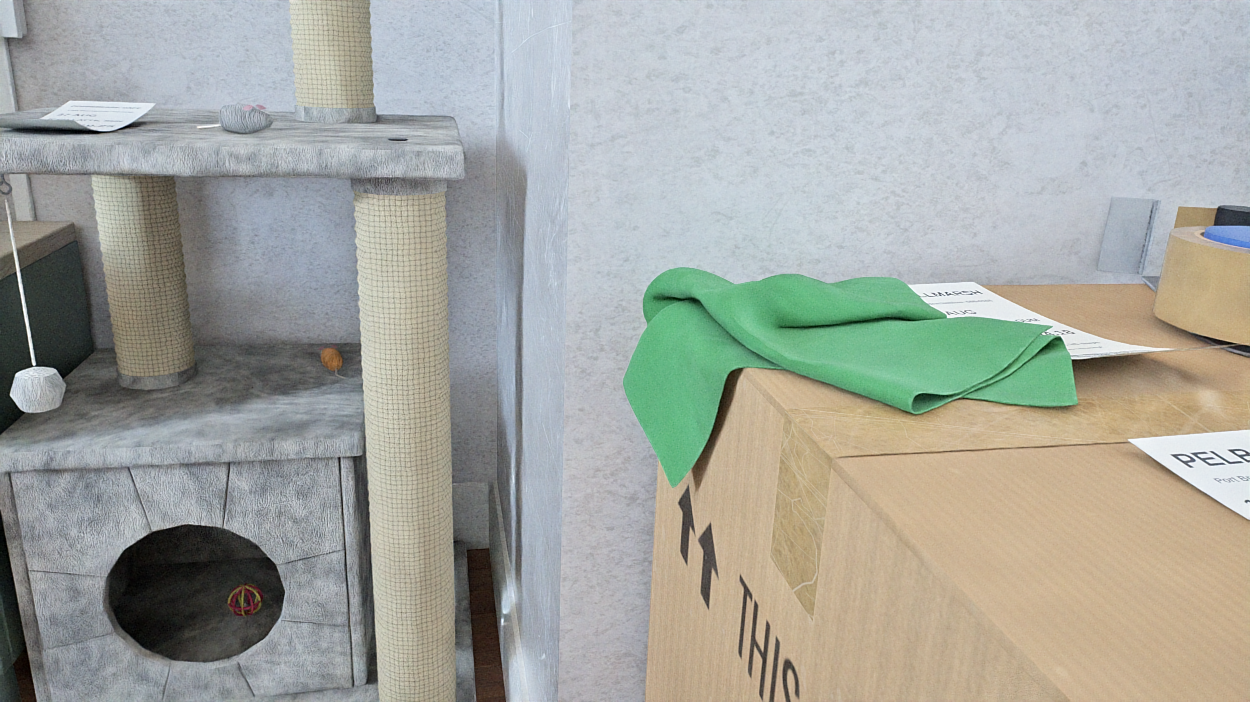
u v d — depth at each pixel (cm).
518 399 97.4
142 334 103.9
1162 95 62.7
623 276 59.0
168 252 103.3
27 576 94.0
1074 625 23.6
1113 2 59.9
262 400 103.9
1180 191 65.4
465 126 123.3
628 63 54.9
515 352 99.9
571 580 65.3
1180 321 49.8
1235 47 62.7
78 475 91.6
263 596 122.3
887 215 61.4
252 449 93.3
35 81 111.6
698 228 59.0
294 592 100.3
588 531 64.3
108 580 96.4
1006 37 59.2
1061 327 51.4
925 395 39.3
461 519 139.8
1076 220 64.4
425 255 82.3
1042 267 65.0
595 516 64.0
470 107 122.7
